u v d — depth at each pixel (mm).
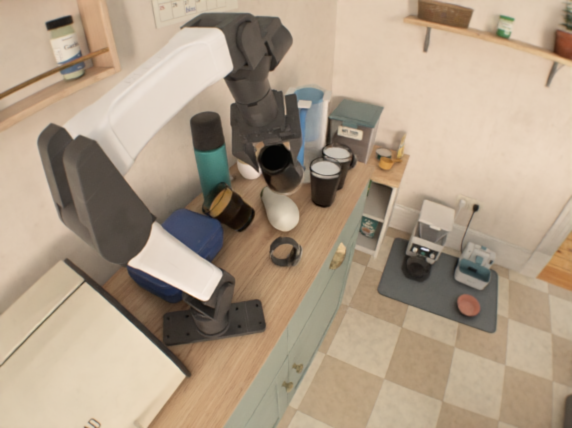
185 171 831
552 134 1171
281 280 660
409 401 1196
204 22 319
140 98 255
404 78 1420
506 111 1243
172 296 585
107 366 384
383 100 1549
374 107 1498
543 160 1263
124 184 250
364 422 1145
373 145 1616
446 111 1408
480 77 1222
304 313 732
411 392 1226
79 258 594
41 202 480
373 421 1145
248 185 906
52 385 332
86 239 258
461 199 1637
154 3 539
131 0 495
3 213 417
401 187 1815
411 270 1725
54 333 374
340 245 857
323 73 1475
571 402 1003
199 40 286
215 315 498
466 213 1680
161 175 753
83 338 384
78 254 589
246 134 473
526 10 944
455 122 1416
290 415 1184
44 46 391
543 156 1252
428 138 1546
